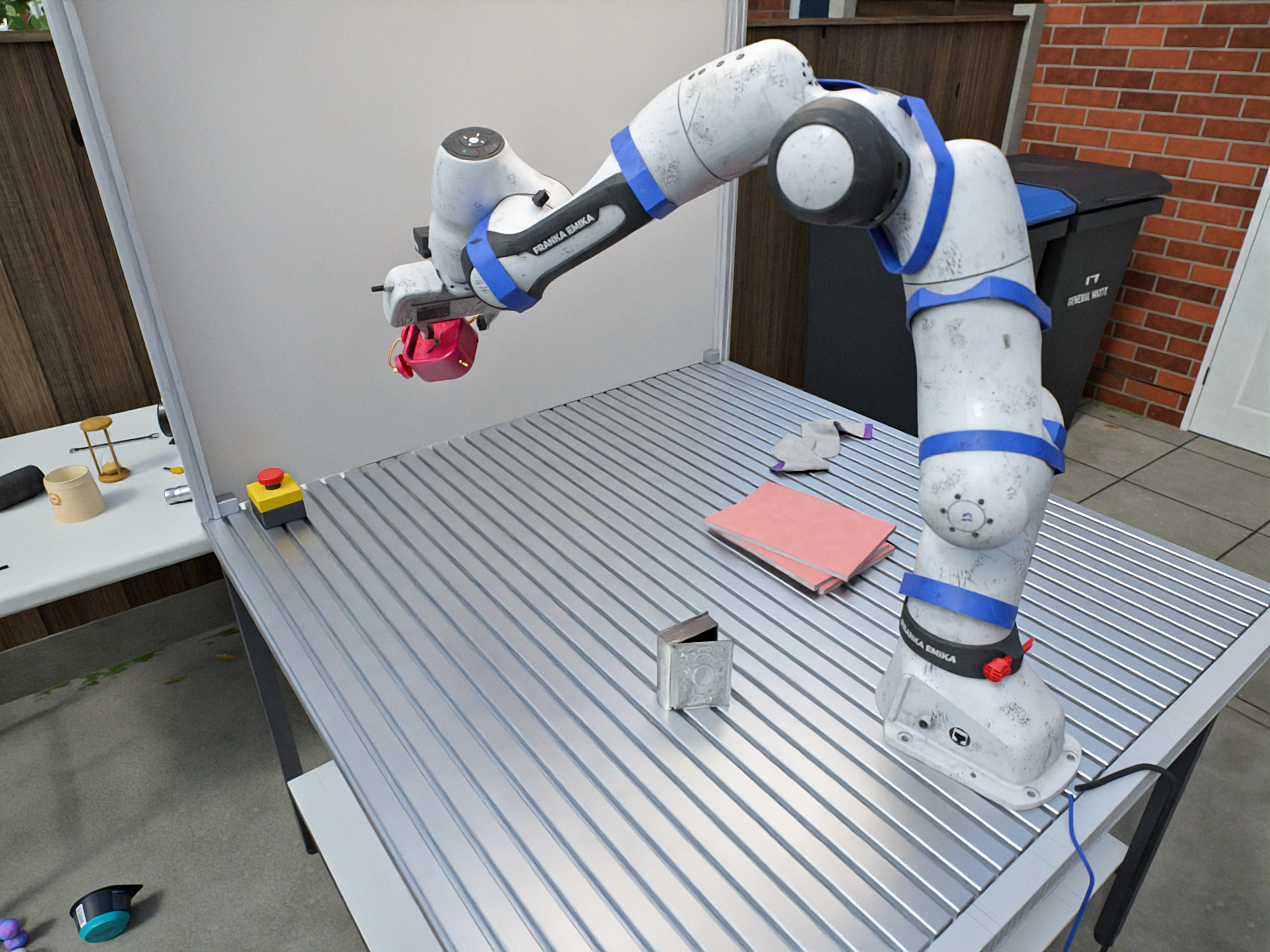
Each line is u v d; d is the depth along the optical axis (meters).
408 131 1.352
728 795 0.891
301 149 1.264
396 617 1.142
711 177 0.828
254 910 1.649
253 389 1.357
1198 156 3.166
